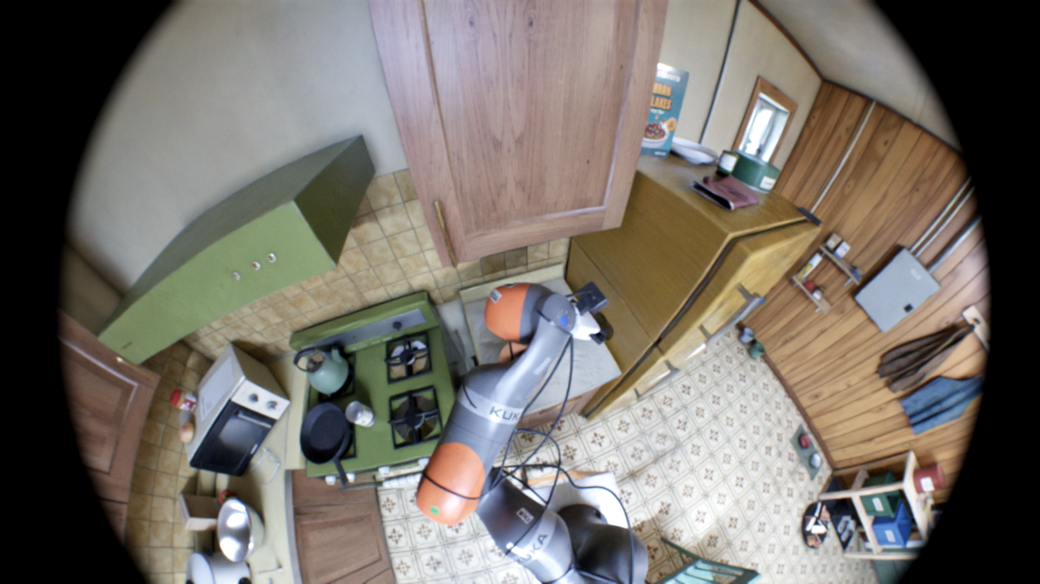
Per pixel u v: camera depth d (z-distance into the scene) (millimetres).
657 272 602
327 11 215
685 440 1439
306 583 388
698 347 874
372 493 1140
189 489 331
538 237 598
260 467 585
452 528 1149
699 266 460
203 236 207
